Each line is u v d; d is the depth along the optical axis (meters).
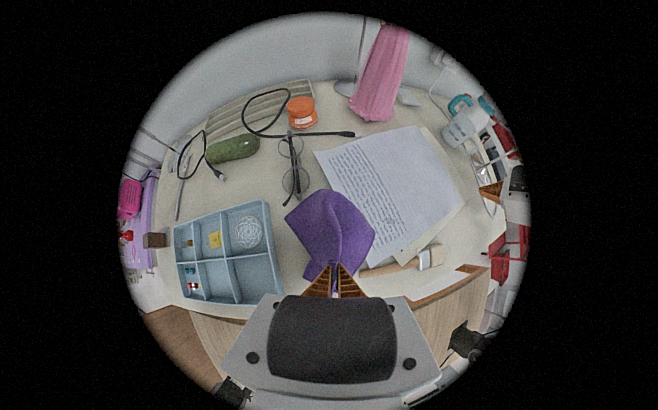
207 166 0.243
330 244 0.181
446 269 0.207
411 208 0.221
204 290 0.190
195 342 0.416
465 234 0.214
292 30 0.104
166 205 0.237
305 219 0.220
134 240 0.229
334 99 0.256
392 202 0.223
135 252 0.222
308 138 0.242
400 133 0.241
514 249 0.667
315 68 0.227
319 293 0.112
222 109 0.252
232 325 0.229
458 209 0.220
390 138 0.239
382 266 0.205
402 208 0.222
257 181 0.234
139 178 0.261
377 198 0.224
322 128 0.245
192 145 0.256
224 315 0.204
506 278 0.685
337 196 0.200
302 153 0.238
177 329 0.361
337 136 0.242
